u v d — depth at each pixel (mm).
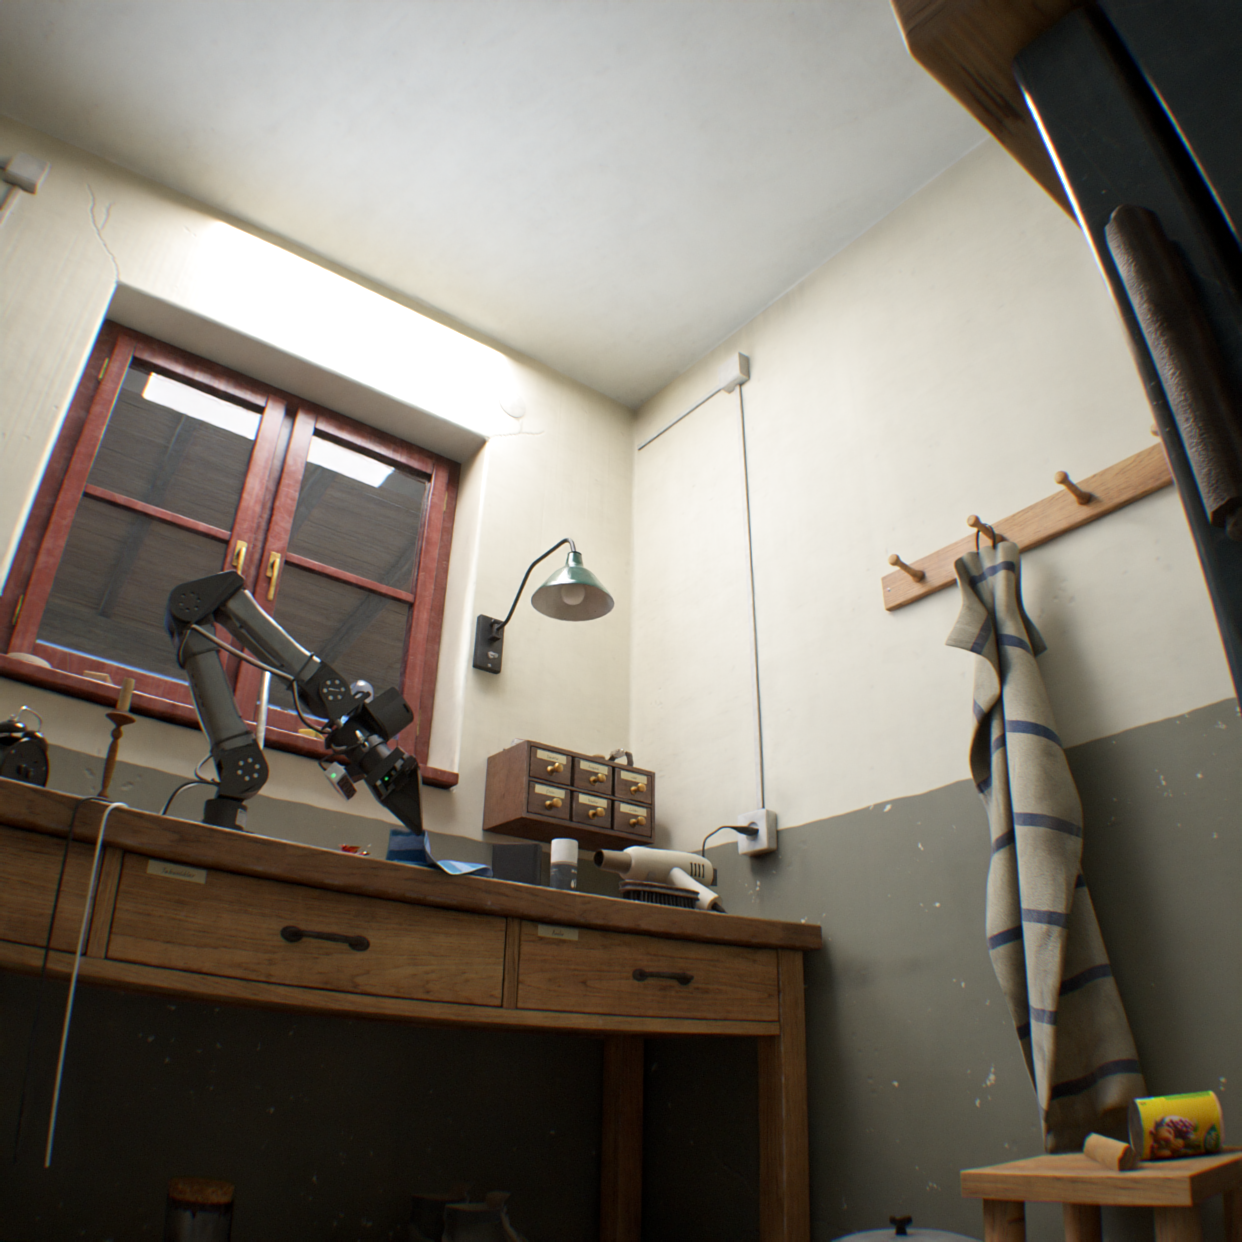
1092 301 1609
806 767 1877
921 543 1800
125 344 2011
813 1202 1514
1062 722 1440
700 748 2164
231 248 2151
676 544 2489
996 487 1686
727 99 1903
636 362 2687
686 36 1769
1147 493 1414
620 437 2790
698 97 1901
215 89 1862
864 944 1625
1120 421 1500
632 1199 1792
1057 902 1239
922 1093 1426
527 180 2116
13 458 1656
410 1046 1745
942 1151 1357
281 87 1869
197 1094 1470
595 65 1838
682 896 1553
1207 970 1128
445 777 1985
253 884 1143
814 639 1966
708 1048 1845
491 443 2458
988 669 1492
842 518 2003
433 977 1247
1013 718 1401
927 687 1689
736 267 2344
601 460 2701
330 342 2243
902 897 1593
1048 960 1215
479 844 2012
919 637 1738
